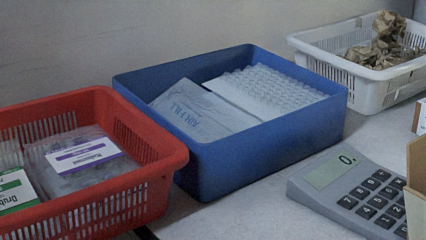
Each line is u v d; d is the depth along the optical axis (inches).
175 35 26.99
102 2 23.23
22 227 13.34
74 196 14.81
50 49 21.72
